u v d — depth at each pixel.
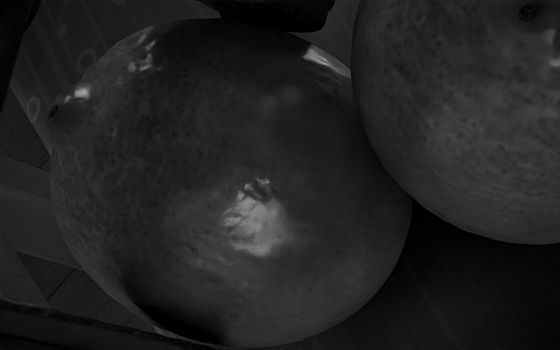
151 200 0.168
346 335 0.210
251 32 0.182
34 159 1.511
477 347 0.195
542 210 0.152
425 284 0.204
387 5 0.153
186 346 0.171
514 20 0.138
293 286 0.175
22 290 0.502
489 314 0.196
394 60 0.151
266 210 0.169
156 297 0.176
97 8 0.270
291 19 0.187
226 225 0.168
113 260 0.175
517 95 0.142
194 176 0.167
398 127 0.154
